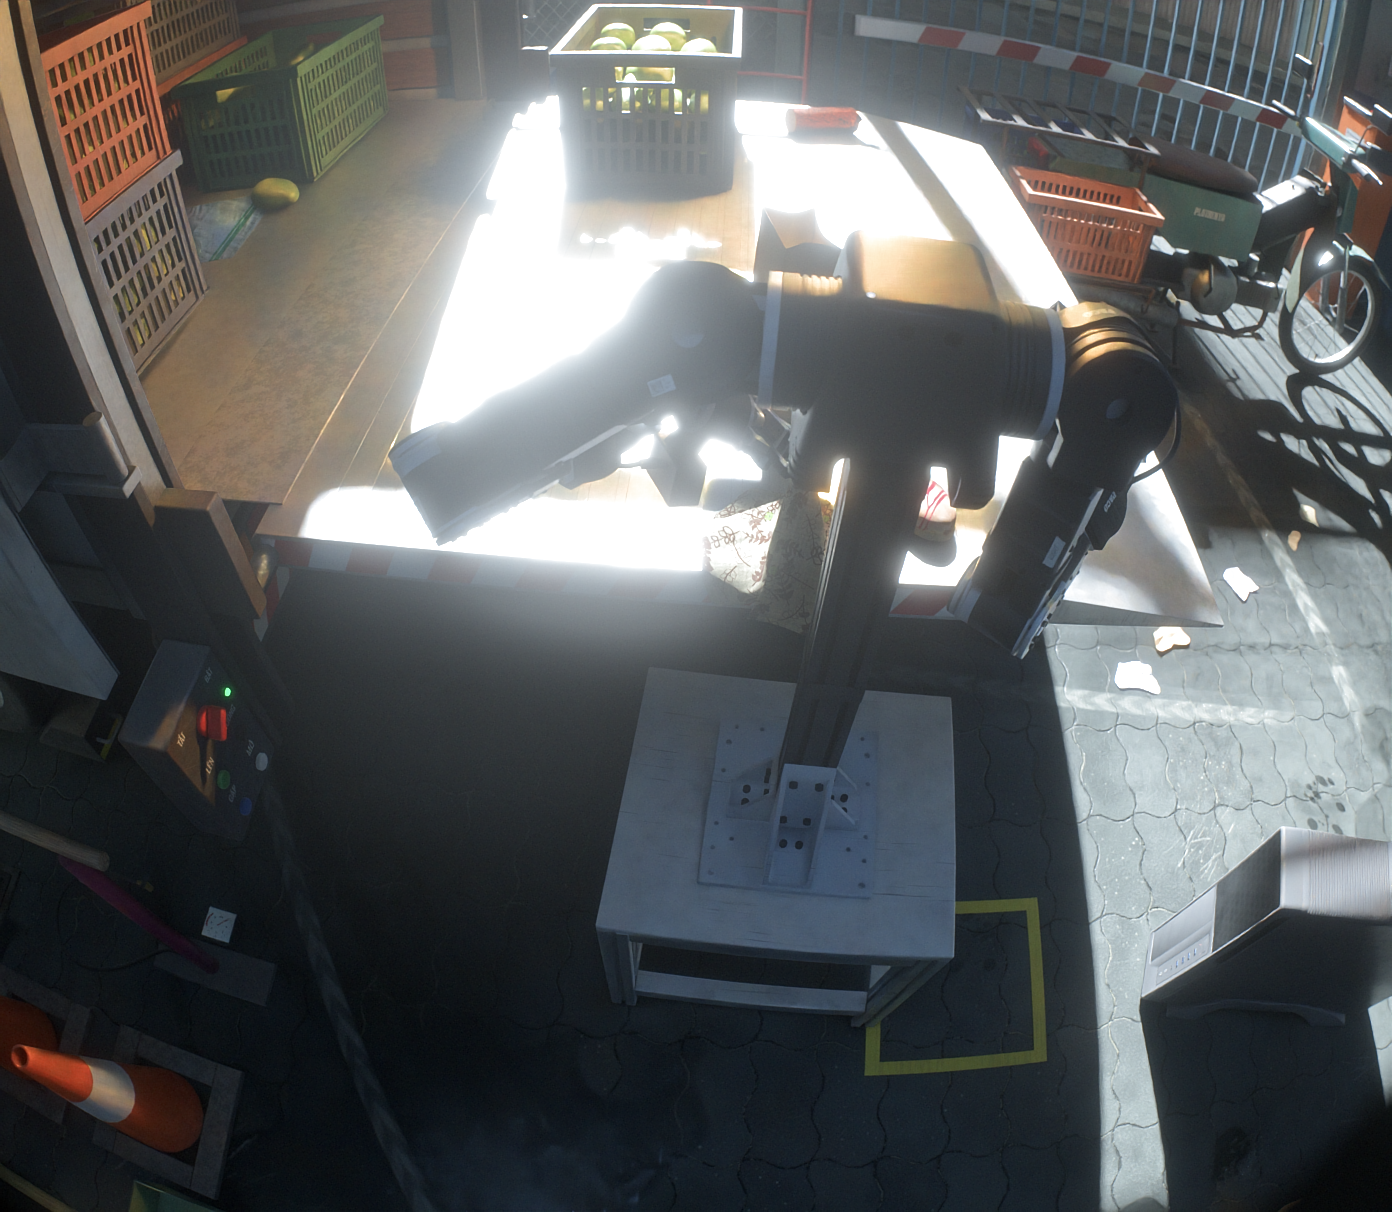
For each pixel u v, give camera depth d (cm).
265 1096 110.8
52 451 72.3
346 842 150.3
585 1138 110.6
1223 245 230.4
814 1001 116.4
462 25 202.3
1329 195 211.5
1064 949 130.3
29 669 85.0
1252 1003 106.8
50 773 154.4
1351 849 89.6
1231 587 191.9
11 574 70.5
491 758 165.3
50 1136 93.8
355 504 102.3
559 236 152.4
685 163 162.5
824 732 88.4
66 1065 79.8
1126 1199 90.3
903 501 65.9
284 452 108.9
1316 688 165.8
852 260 55.5
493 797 158.9
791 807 99.9
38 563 74.0
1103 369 52.1
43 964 121.1
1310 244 225.0
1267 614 184.4
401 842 151.0
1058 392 53.5
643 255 146.4
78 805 149.6
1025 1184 97.4
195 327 134.9
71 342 66.4
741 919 96.4
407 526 99.6
